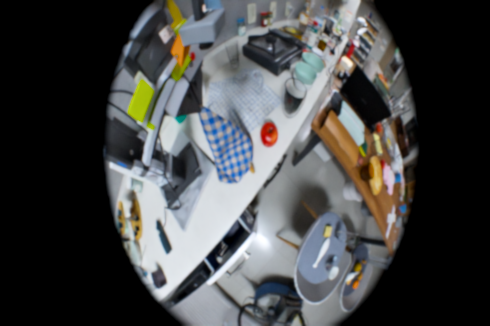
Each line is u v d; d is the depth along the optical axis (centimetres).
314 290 35.0
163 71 6.3
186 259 22.0
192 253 23.3
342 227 52.2
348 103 57.8
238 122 38.9
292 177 114.5
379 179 35.2
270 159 34.9
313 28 47.9
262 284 74.2
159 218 25.3
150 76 5.4
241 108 41.2
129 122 19.4
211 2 22.4
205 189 31.2
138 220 20.5
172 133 38.0
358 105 50.2
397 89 152.7
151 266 14.8
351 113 45.2
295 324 43.7
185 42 5.3
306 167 118.0
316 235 52.6
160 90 7.2
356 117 44.6
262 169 33.9
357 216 92.7
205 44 6.9
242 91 44.3
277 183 112.5
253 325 39.6
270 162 34.6
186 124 39.3
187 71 9.8
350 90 49.9
